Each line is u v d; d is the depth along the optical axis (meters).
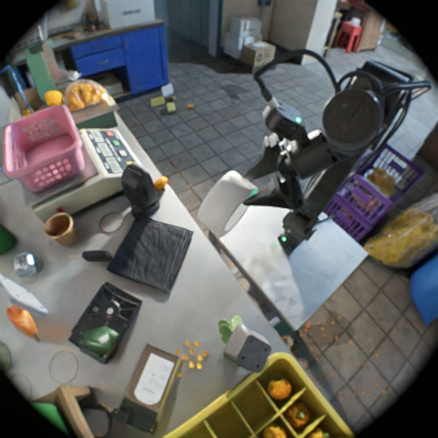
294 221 0.531
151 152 2.014
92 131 0.728
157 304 0.499
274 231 0.663
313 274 0.590
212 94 2.651
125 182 0.538
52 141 0.642
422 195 1.858
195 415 0.382
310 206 0.521
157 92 2.647
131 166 0.542
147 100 2.533
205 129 2.238
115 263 0.535
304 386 0.385
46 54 0.747
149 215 0.627
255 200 0.366
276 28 3.365
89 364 0.421
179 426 0.370
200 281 0.533
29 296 0.453
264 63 3.056
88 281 0.520
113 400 0.388
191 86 2.755
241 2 2.890
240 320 0.473
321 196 0.511
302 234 0.525
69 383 0.397
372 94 0.233
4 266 0.526
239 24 2.848
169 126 2.248
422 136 2.443
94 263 0.547
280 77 3.030
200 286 0.526
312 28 2.910
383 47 4.785
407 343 1.160
